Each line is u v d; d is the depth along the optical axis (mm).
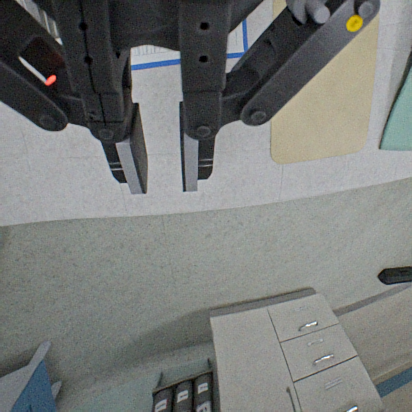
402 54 529
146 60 385
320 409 1168
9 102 63
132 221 1338
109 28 55
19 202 381
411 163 639
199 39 63
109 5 52
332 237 1842
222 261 1609
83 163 401
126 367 1658
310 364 1345
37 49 73
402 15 501
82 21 51
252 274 1726
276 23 93
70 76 59
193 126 89
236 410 1148
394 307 2647
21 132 354
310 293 1933
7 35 60
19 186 375
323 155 540
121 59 73
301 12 78
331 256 1916
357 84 514
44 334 1383
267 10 421
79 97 76
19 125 350
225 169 485
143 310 1557
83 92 68
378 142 580
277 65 83
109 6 53
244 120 93
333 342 1471
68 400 1529
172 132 435
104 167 415
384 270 2208
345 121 531
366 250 2038
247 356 1372
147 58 384
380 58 515
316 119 509
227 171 488
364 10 72
